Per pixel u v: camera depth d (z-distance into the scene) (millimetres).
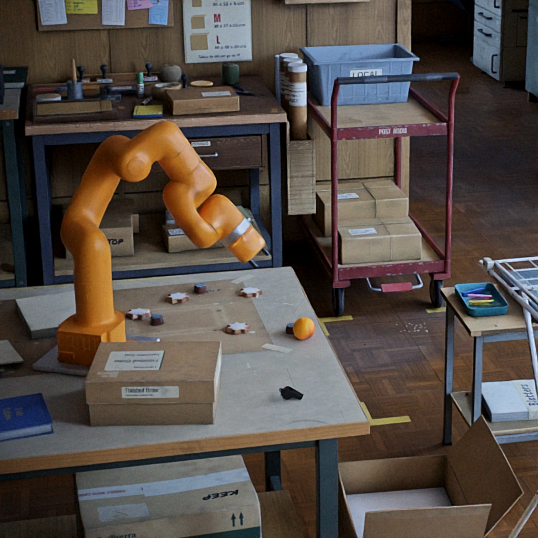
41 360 2813
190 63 5441
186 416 2554
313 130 5658
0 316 3080
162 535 2899
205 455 2590
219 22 5405
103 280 2781
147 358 2619
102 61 5352
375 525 2971
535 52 8333
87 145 5446
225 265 5057
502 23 8793
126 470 3084
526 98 8689
